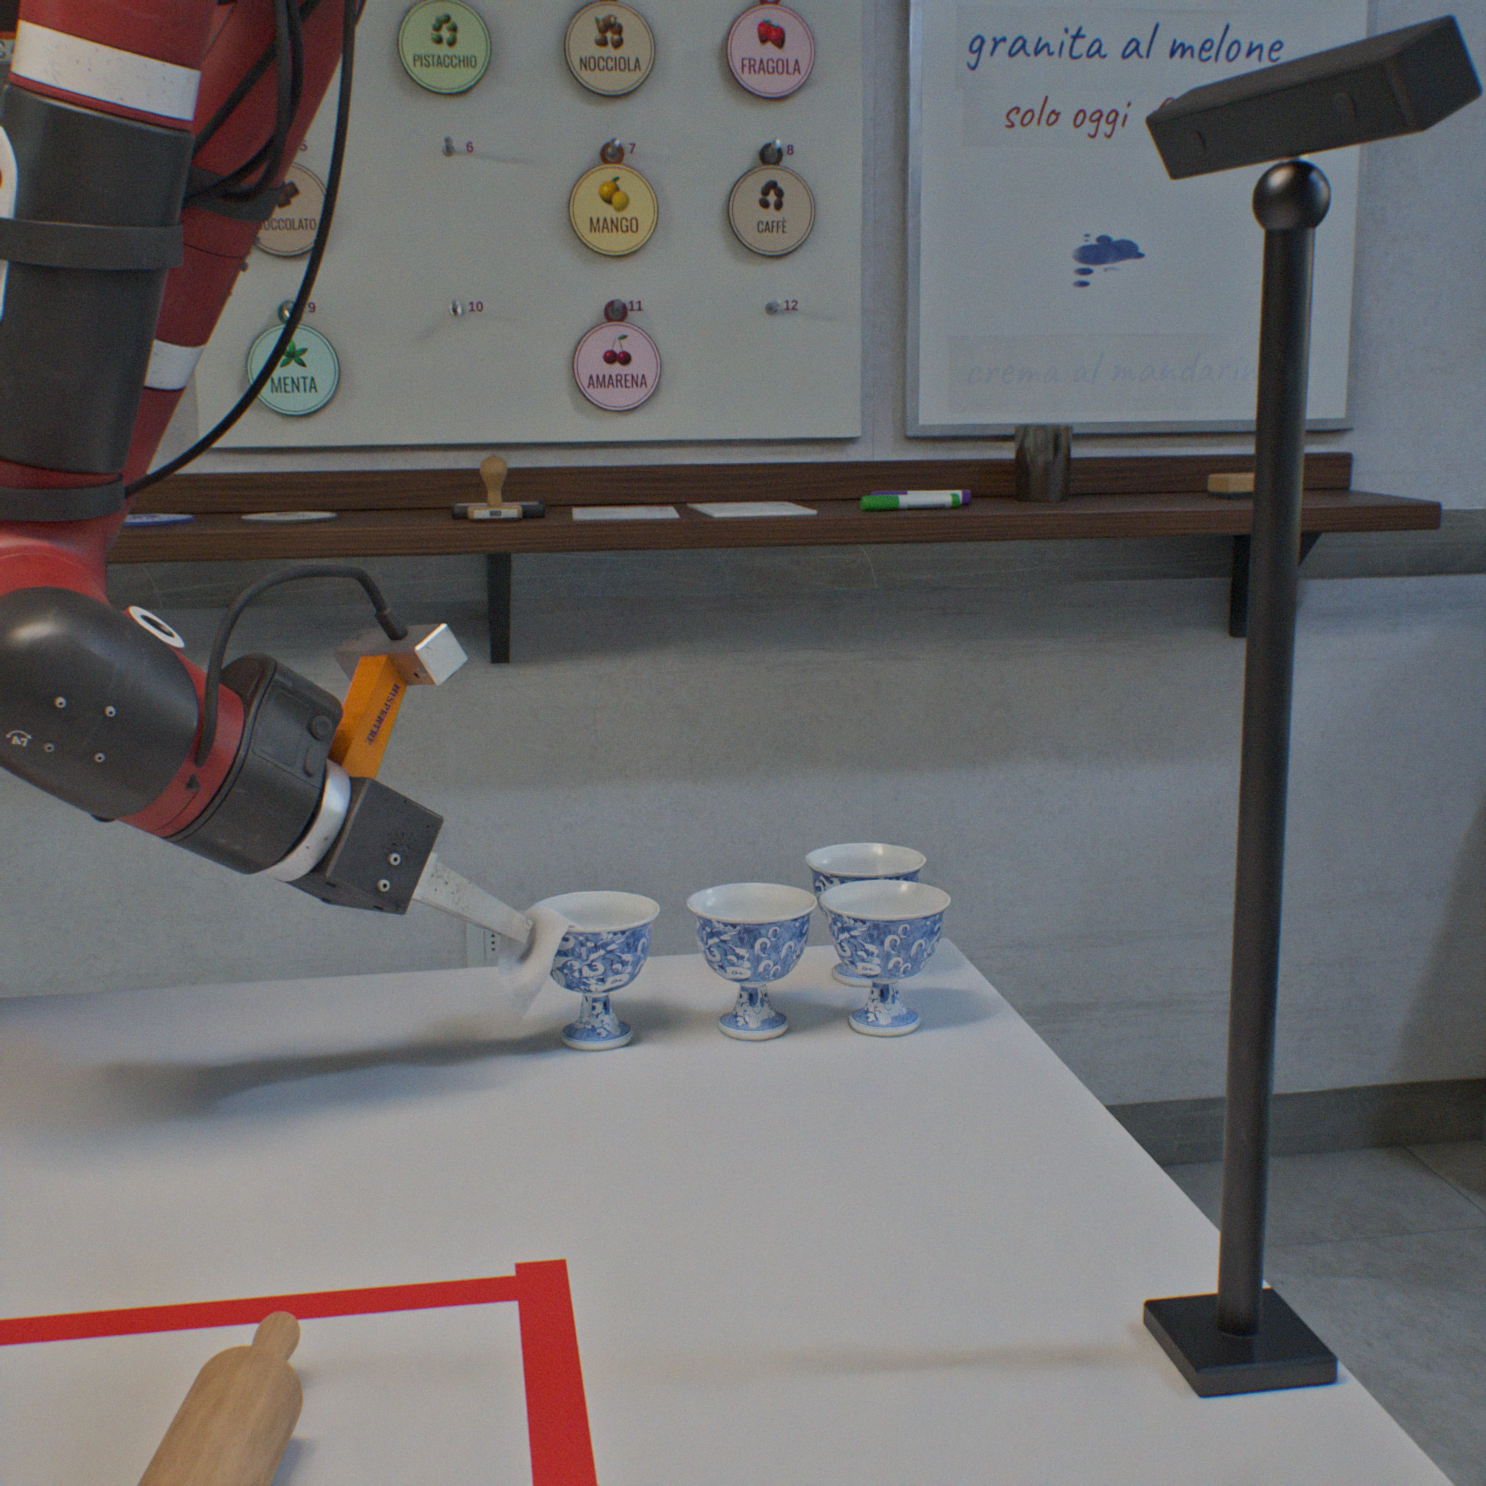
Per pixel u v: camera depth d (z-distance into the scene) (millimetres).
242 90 1040
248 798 933
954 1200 916
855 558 2479
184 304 1113
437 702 2432
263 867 962
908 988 1226
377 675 1014
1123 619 2562
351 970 2484
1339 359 2516
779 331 2387
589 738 2474
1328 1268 2421
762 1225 892
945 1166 955
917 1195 922
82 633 877
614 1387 752
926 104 2362
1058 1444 710
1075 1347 779
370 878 980
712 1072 1084
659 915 2538
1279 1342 758
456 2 2238
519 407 2353
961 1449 707
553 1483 687
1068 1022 2668
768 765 2521
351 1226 895
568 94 2289
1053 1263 851
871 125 2378
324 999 1215
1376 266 2522
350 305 2296
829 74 2335
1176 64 2402
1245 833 724
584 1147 982
